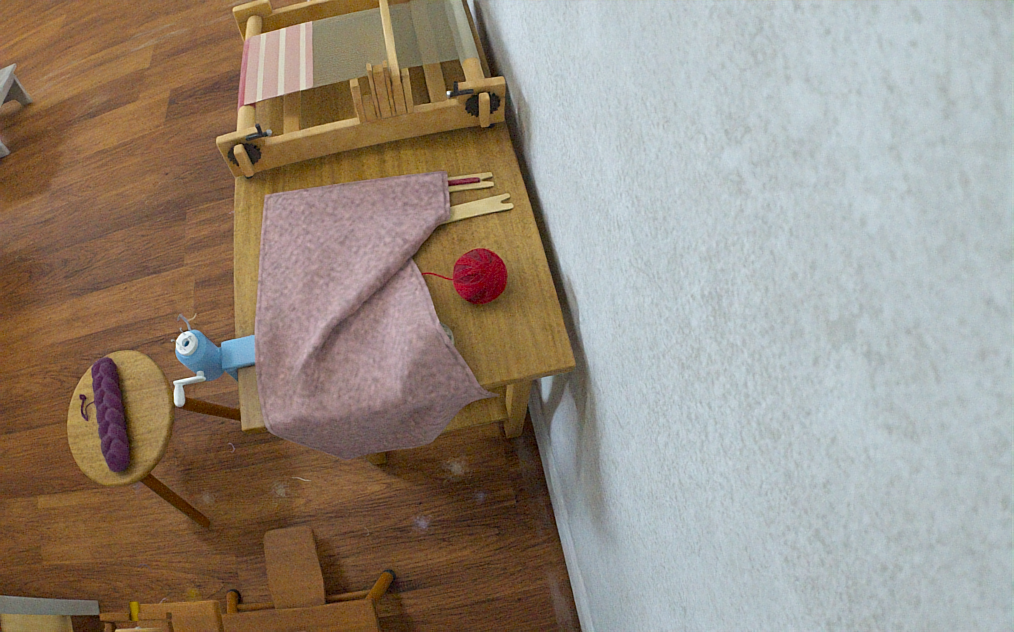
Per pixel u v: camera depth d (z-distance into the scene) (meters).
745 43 0.298
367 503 1.495
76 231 1.814
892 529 0.244
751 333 0.377
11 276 1.745
